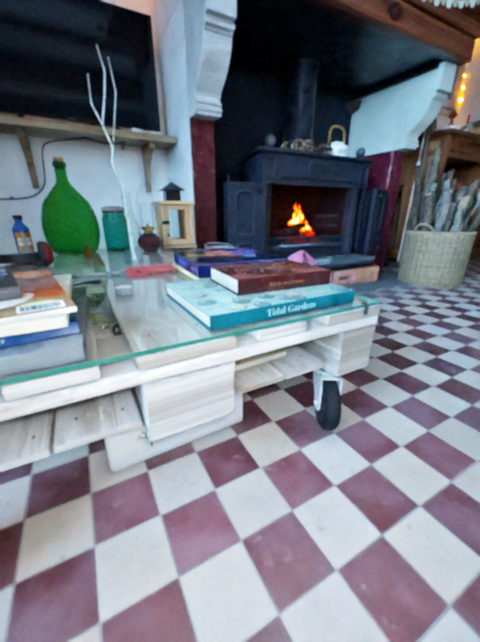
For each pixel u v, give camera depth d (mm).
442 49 1624
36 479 545
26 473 557
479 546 438
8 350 320
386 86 2039
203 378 425
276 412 728
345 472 561
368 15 1345
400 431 667
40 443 383
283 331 472
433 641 341
